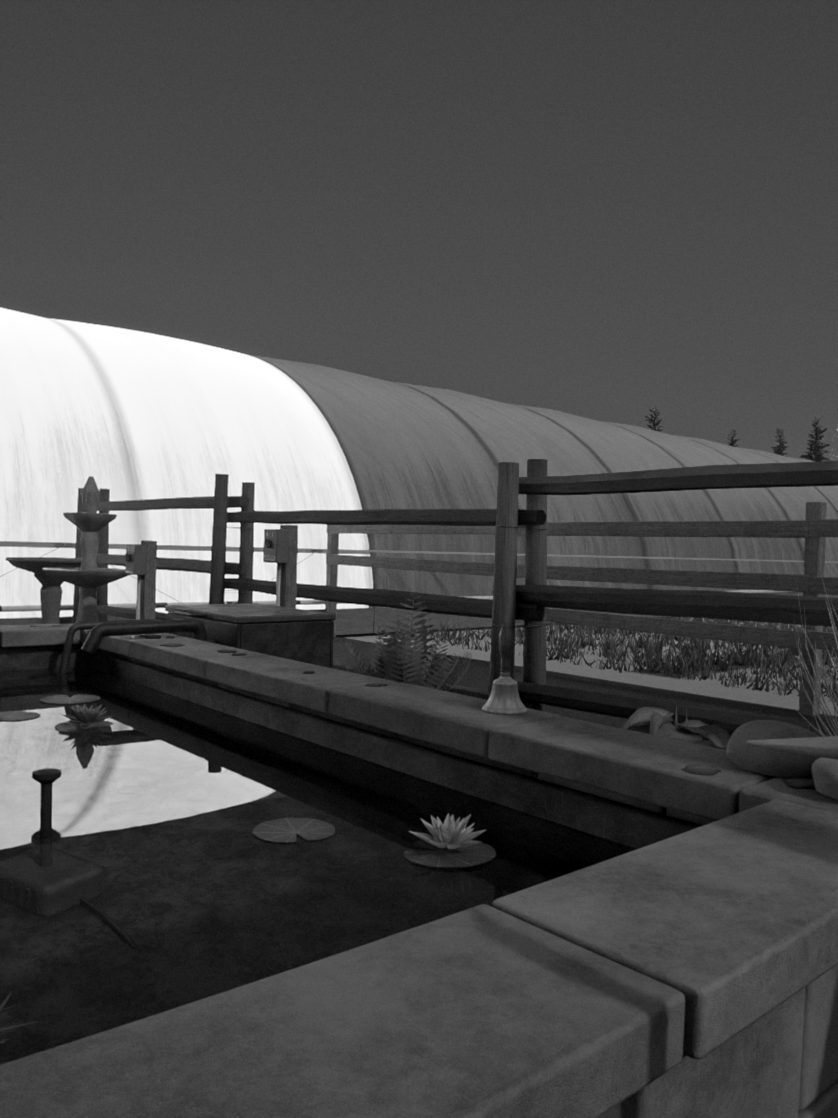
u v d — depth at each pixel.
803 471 2.252
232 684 2.065
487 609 3.126
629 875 0.781
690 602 2.493
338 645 7.073
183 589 6.960
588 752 1.270
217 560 4.514
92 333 8.308
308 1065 0.478
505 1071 0.477
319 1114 0.435
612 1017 0.537
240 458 7.696
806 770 1.115
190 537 7.064
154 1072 0.466
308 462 8.200
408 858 1.164
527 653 3.067
